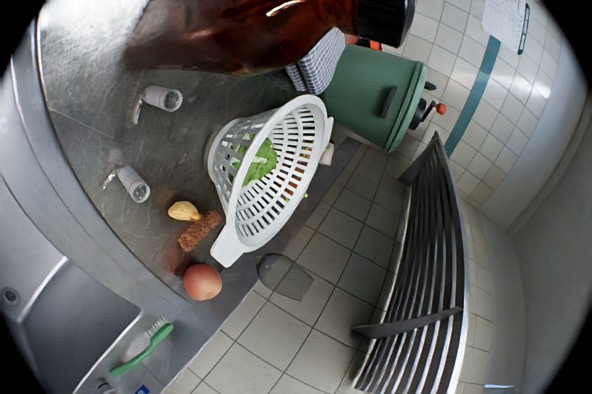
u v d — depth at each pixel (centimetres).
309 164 40.3
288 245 62.8
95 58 7.0
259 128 19.9
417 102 36.0
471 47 49.8
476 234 79.6
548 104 29.4
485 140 73.6
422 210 63.8
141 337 27.0
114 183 15.1
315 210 75.3
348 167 100.2
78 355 12.1
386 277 58.3
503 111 56.8
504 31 28.4
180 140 21.4
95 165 12.1
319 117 30.6
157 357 29.0
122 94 11.6
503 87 49.5
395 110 39.1
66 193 9.6
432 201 57.4
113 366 18.2
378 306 50.8
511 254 71.4
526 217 69.9
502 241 78.9
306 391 32.0
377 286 55.8
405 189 95.6
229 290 47.1
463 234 31.7
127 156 15.4
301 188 41.8
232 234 22.1
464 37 48.8
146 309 27.1
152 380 23.9
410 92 35.0
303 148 53.7
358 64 39.5
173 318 37.3
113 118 12.0
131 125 14.3
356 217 75.9
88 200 12.4
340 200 81.4
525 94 40.4
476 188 91.5
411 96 35.4
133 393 18.6
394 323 32.0
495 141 69.2
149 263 24.4
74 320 17.0
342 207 78.7
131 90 12.3
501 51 38.0
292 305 49.0
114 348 19.1
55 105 5.6
